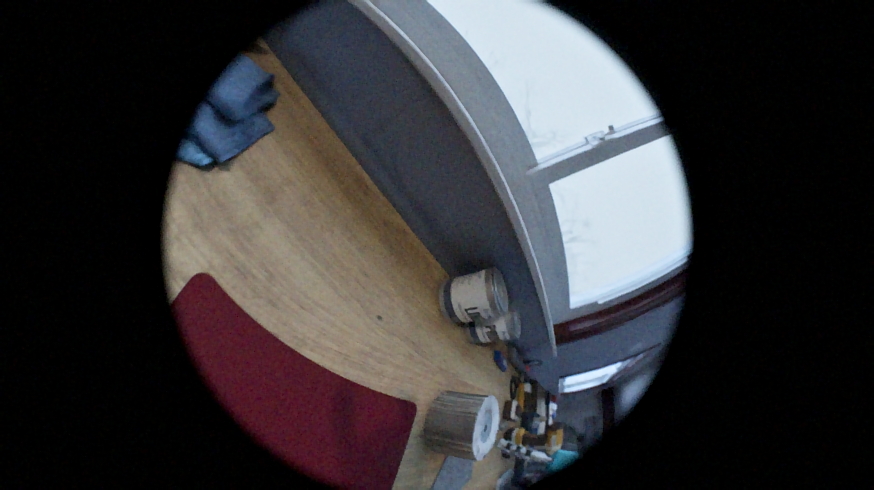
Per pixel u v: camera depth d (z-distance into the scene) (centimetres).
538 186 34.5
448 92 18.2
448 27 20.2
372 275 25.8
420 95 24.3
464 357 37.5
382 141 31.0
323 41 18.0
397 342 24.7
